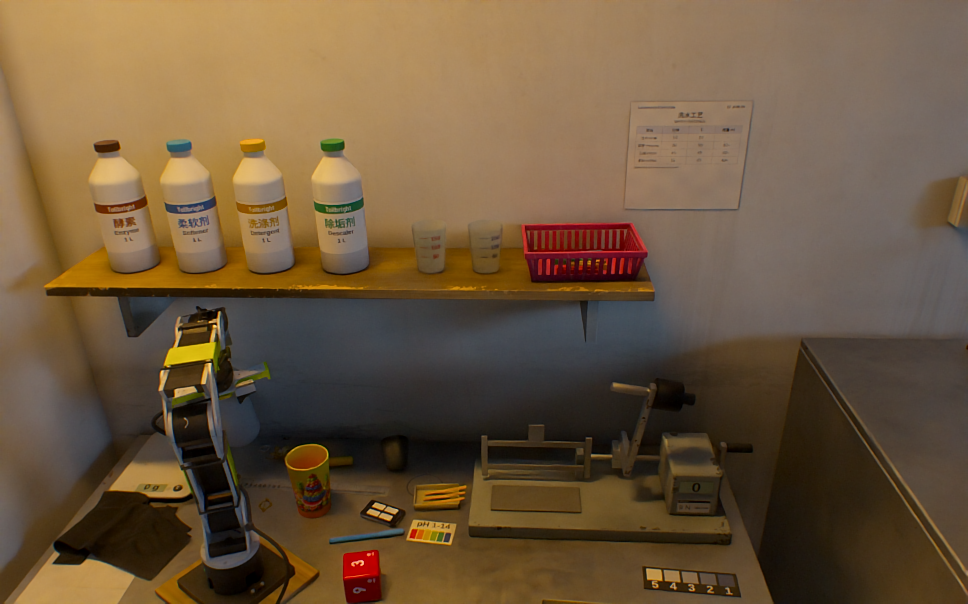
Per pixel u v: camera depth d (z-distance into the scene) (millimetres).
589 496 1416
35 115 1370
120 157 1292
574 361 1529
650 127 1305
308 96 1321
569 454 1583
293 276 1318
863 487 1137
